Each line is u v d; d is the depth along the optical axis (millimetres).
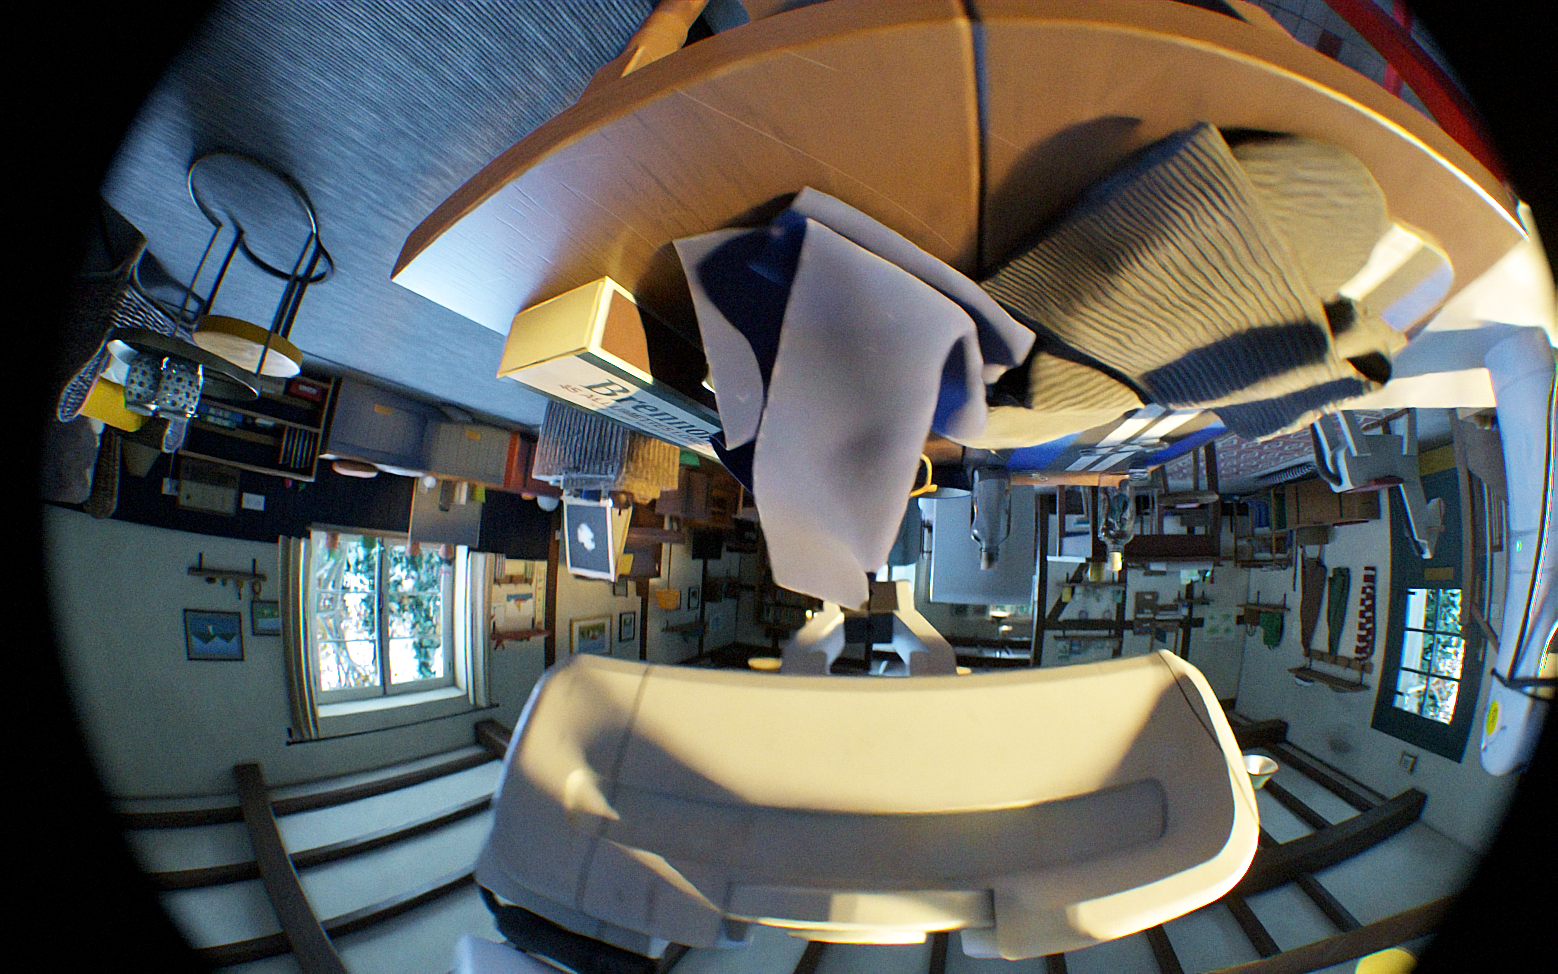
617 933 60
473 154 529
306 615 1424
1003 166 78
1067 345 139
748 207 101
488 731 2590
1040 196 85
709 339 135
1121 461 334
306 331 990
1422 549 473
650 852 70
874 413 136
